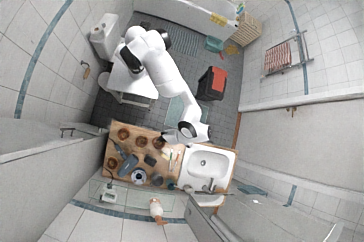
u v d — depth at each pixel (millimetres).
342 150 672
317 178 857
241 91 2358
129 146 995
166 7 1627
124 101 1591
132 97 1816
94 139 808
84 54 982
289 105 1382
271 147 1566
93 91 1501
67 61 764
